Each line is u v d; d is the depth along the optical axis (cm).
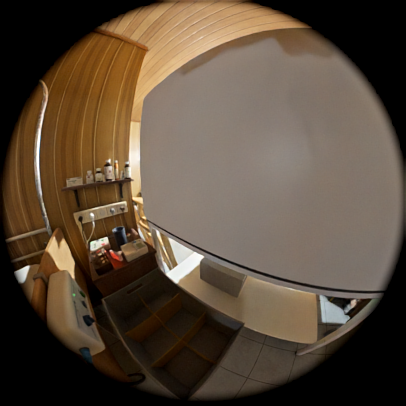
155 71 86.6
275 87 17.5
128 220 87.5
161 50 54.6
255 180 27.2
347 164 12.6
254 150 25.7
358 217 11.8
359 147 9.4
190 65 28.8
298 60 10.1
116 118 61.7
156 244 78.5
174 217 50.8
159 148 48.6
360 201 11.3
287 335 29.9
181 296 52.2
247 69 19.2
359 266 10.2
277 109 19.4
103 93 44.8
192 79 30.3
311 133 16.5
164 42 44.3
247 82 20.9
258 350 32.8
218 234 37.6
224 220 35.2
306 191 20.1
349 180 12.9
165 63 75.9
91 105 41.9
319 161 16.9
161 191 53.4
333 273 15.7
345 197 14.0
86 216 55.6
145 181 62.5
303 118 16.5
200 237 43.2
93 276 33.5
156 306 54.5
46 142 24.3
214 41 47.6
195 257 120.9
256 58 16.2
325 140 14.8
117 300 37.7
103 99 47.1
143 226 104.4
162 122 44.4
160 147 48.0
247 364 23.6
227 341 33.2
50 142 26.9
